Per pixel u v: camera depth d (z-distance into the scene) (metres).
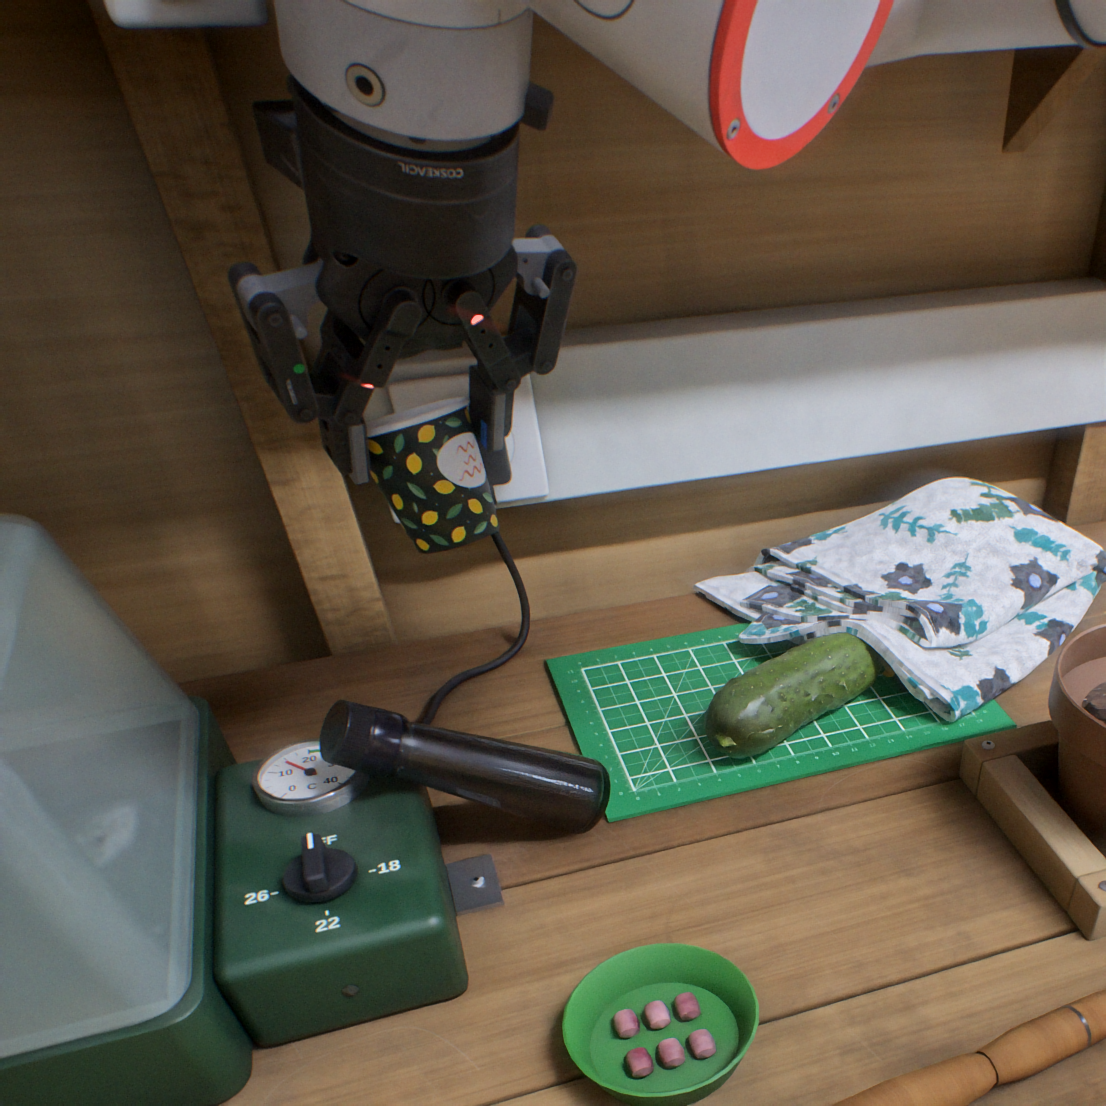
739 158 0.286
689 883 0.575
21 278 0.565
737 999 0.502
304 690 0.699
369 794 0.534
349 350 0.434
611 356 0.661
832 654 0.657
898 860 0.591
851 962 0.536
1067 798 0.585
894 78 0.651
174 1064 0.438
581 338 0.661
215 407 0.640
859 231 0.707
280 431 0.627
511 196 0.388
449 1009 0.510
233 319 0.580
